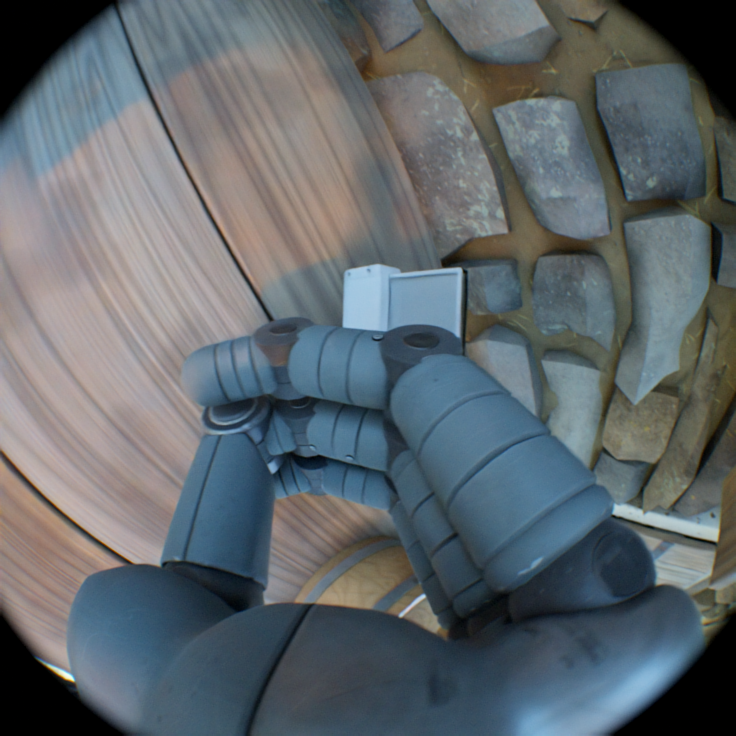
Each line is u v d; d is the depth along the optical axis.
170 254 0.149
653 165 0.132
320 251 0.223
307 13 0.148
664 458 0.309
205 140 0.143
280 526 0.230
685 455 0.261
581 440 0.432
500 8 0.106
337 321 0.245
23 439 0.090
